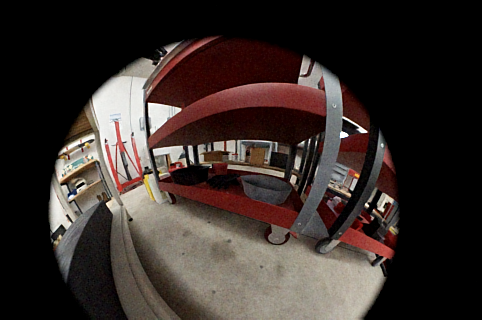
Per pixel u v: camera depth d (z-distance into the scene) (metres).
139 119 0.793
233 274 0.227
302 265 0.211
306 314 0.078
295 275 0.191
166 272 0.214
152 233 0.348
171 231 0.368
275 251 0.280
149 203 0.606
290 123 0.118
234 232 0.369
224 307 0.147
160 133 0.226
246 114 0.127
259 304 0.145
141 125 0.895
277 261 0.246
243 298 0.165
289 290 0.158
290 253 0.262
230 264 0.255
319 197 0.121
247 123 0.182
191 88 0.159
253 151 0.697
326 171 0.090
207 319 0.117
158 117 1.151
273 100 0.068
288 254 0.260
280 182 0.368
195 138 0.363
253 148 0.680
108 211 0.192
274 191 0.248
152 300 0.070
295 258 0.241
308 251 0.249
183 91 0.167
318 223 0.372
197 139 0.395
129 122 0.657
